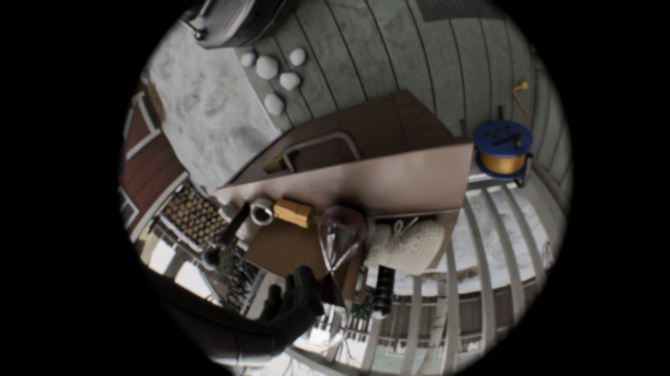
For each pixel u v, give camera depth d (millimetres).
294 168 213
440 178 150
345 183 194
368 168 168
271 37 444
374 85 526
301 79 570
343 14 354
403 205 195
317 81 564
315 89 591
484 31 228
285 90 619
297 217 232
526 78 241
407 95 381
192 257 2255
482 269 295
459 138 126
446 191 160
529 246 230
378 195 194
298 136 484
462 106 464
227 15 203
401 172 160
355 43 429
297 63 486
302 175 205
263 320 70
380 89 531
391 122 264
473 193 546
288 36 439
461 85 413
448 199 167
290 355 236
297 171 209
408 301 2621
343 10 342
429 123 189
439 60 386
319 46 459
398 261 182
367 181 182
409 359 180
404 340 1848
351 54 462
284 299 93
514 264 230
